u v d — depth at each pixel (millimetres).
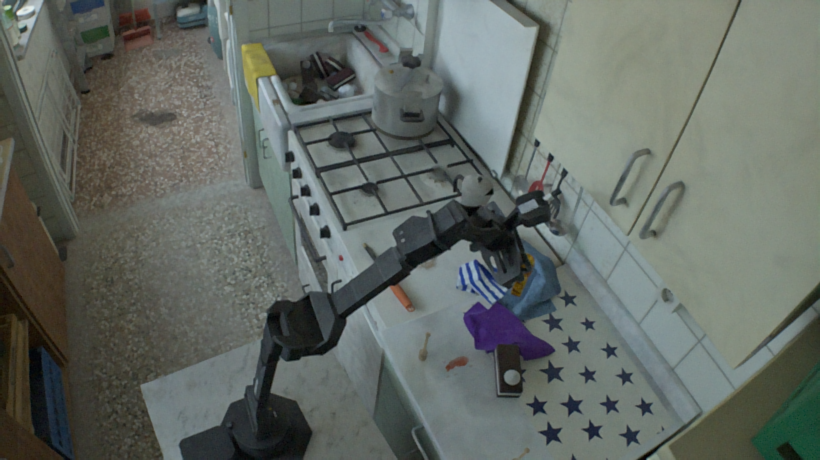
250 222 2619
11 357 1354
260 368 893
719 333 652
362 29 2282
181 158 2906
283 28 2204
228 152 2973
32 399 1692
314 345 810
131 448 1758
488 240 795
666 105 652
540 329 1288
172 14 4065
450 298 1356
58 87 2938
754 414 466
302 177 1720
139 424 1833
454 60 1667
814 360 517
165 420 1093
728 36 524
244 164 2709
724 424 458
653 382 1202
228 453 1014
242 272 2403
